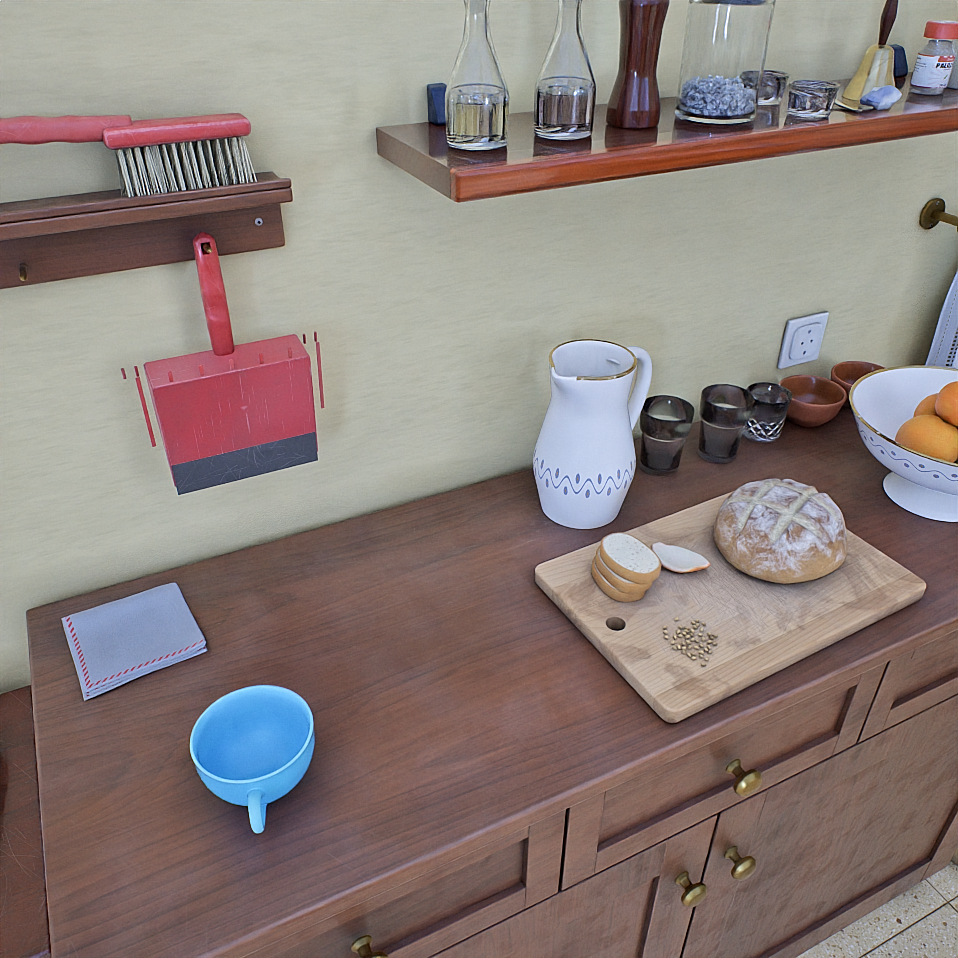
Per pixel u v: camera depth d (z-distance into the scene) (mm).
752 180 1128
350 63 827
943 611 952
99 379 875
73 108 744
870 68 974
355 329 977
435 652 899
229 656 894
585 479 1019
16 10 692
